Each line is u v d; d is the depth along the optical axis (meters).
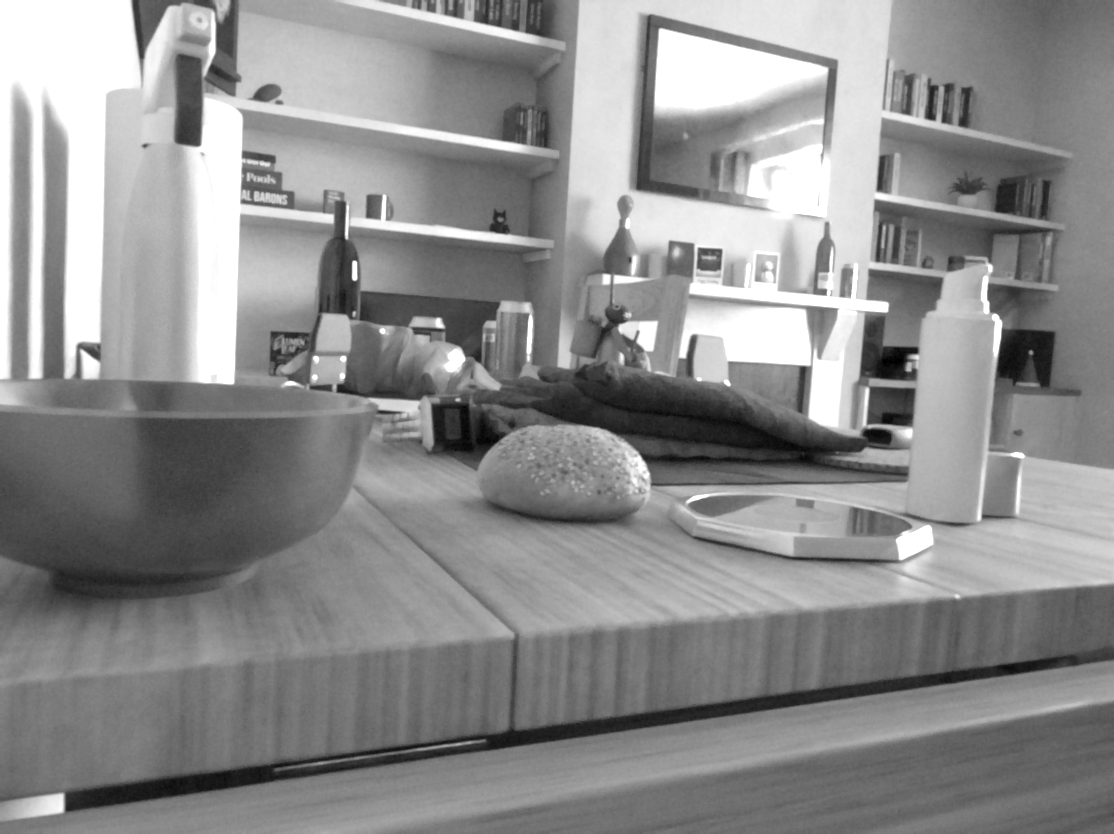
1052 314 4.317
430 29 2.951
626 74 3.091
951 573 0.302
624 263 2.985
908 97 3.894
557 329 3.099
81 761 0.175
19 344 0.581
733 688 0.241
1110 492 0.549
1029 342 4.203
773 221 3.409
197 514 0.200
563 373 0.597
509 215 3.340
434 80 3.173
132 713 0.178
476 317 3.099
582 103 3.032
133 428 0.188
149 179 0.464
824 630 0.253
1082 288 4.178
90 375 1.087
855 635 0.258
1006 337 4.047
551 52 3.109
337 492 0.235
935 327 0.398
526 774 0.198
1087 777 0.265
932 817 0.239
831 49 3.445
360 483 0.415
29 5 0.586
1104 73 4.103
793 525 0.332
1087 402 4.142
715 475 0.508
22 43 0.564
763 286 3.262
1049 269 4.291
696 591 0.260
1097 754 0.266
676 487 0.462
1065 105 4.280
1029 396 4.012
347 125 2.804
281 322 3.035
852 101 3.511
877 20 3.525
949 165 4.237
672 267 3.092
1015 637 0.287
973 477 0.396
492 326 1.585
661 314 1.523
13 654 0.180
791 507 0.375
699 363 0.823
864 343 3.763
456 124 3.222
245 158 2.740
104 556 0.199
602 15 3.032
